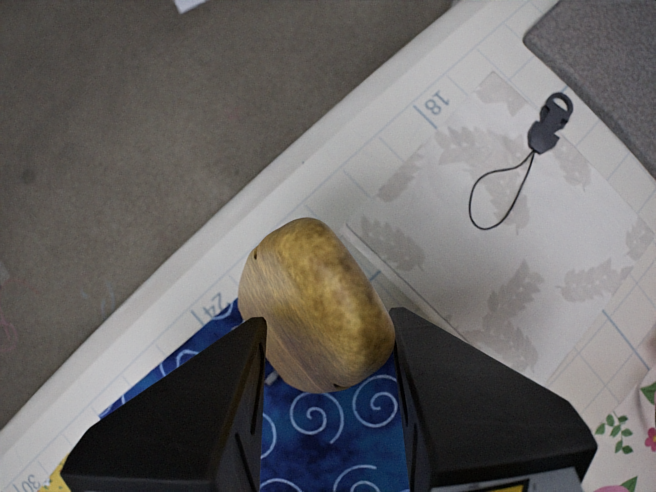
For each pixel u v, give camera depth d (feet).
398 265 0.753
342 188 0.784
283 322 0.370
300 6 3.891
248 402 0.309
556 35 0.757
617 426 0.726
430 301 0.746
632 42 0.752
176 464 0.224
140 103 3.853
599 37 0.755
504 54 0.799
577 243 0.757
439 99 0.794
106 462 0.225
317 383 0.408
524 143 0.776
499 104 0.785
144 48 3.906
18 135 3.876
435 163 0.778
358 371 0.284
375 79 0.810
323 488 0.736
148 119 3.835
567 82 0.775
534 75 0.793
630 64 0.748
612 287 0.747
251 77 3.838
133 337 0.772
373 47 3.829
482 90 0.788
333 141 0.792
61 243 3.758
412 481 0.297
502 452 0.212
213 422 0.259
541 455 0.207
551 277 0.752
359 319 0.260
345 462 0.740
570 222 0.760
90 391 0.765
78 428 0.759
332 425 0.746
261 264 0.341
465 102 0.787
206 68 3.861
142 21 3.936
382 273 0.768
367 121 0.794
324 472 0.739
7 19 4.020
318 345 0.307
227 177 3.759
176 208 3.749
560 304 0.747
